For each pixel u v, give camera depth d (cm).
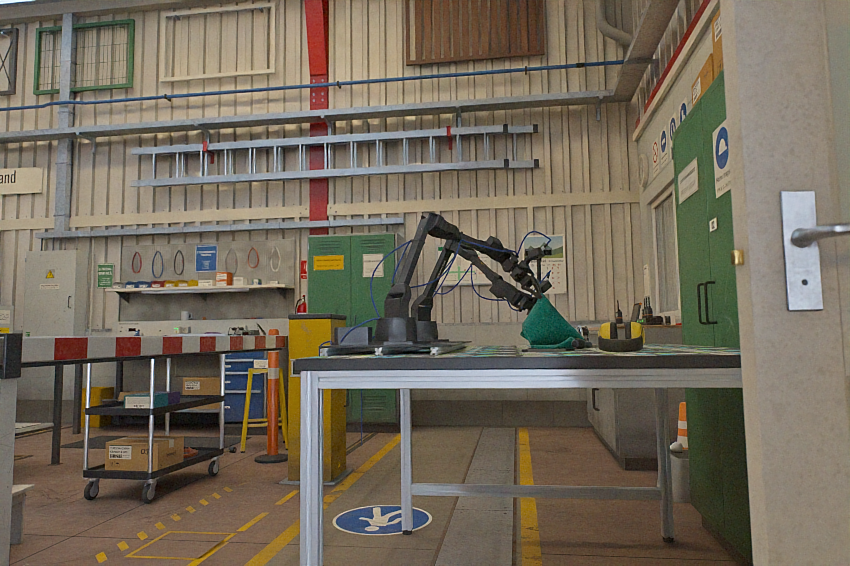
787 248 74.7
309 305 583.6
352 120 652.0
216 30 681.7
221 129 673.8
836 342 73.8
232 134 667.9
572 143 615.7
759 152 76.4
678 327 401.5
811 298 74.0
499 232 618.7
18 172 701.3
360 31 659.7
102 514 315.0
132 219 676.1
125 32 698.5
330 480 374.1
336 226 635.0
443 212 629.0
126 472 336.2
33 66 716.2
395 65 650.5
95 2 695.7
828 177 75.6
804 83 76.8
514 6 627.4
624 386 137.7
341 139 633.9
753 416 75.0
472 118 629.8
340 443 395.5
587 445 488.8
